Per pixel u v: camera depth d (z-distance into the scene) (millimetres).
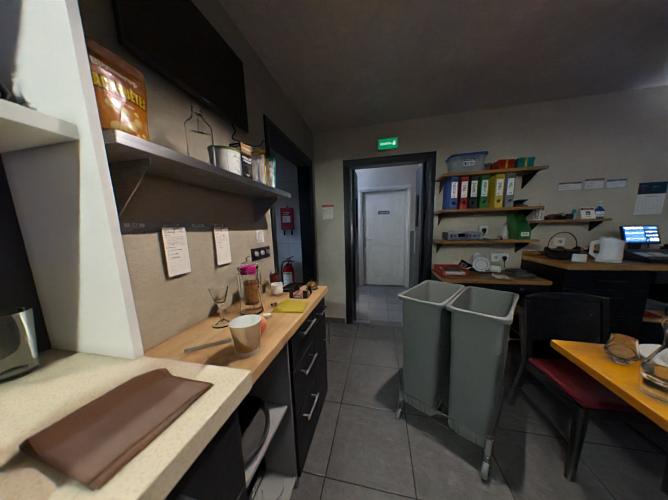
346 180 2519
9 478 241
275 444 1026
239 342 653
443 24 1210
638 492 992
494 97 1928
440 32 1260
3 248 451
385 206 4339
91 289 453
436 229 2405
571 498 978
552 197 2123
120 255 431
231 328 645
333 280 2776
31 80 396
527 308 1304
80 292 462
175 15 773
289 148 1879
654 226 1811
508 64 1531
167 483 252
